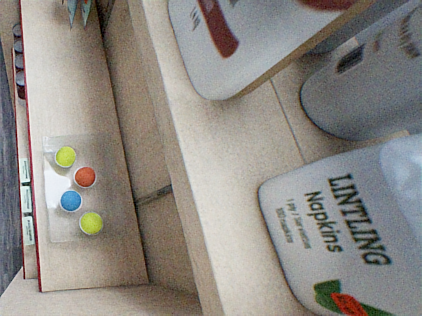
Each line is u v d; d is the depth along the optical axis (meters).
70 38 0.633
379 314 0.130
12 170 1.658
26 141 0.772
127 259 0.476
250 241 0.190
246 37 0.172
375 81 0.174
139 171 0.499
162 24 0.253
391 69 0.166
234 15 0.176
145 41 0.262
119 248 0.482
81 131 0.556
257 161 0.209
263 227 0.193
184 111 0.223
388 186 0.123
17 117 0.797
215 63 0.201
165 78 0.233
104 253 0.479
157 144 0.421
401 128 0.186
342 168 0.142
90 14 0.656
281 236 0.179
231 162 0.208
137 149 0.501
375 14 0.196
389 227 0.124
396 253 0.122
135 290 0.415
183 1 0.229
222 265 0.185
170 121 0.226
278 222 0.180
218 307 0.182
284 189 0.174
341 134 0.208
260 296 0.178
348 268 0.141
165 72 0.235
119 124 0.591
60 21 0.650
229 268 0.184
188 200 0.208
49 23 0.648
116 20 0.564
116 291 0.418
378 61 0.171
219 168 0.207
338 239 0.144
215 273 0.183
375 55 0.173
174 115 0.222
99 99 0.580
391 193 0.122
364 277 0.134
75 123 0.562
